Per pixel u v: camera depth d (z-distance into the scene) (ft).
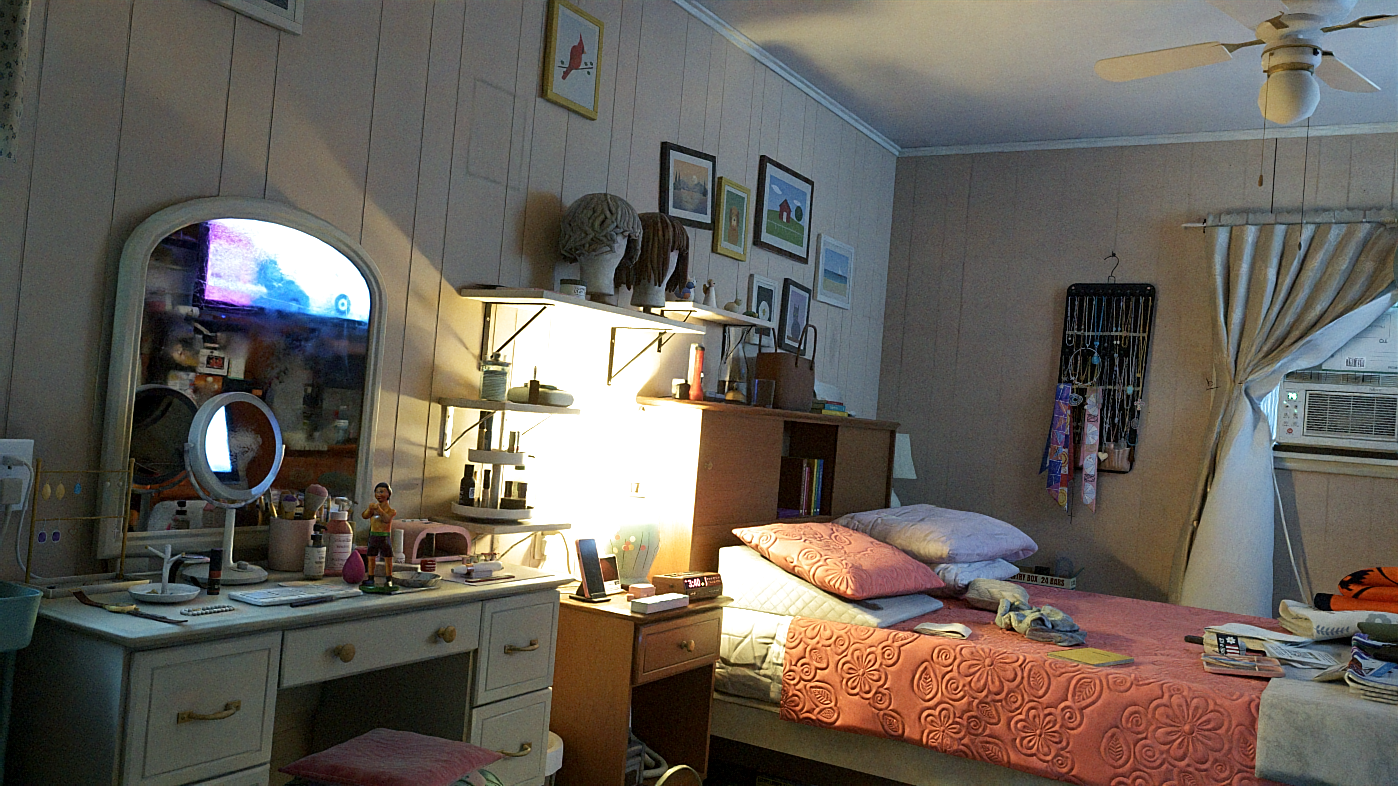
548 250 9.616
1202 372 14.240
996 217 15.716
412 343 8.299
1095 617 11.718
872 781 9.557
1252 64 11.775
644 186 10.831
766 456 11.778
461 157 8.631
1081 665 8.875
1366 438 13.035
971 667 9.139
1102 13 10.736
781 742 10.030
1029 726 8.842
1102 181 15.017
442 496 8.668
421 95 8.232
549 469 9.805
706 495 10.727
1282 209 13.899
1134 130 14.539
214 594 5.940
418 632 6.518
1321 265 13.374
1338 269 13.245
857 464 14.047
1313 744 7.824
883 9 11.095
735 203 12.281
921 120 14.892
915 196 16.344
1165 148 14.640
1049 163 15.390
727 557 10.575
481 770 6.508
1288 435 13.445
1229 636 9.962
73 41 6.017
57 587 5.627
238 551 7.100
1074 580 14.681
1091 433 14.705
